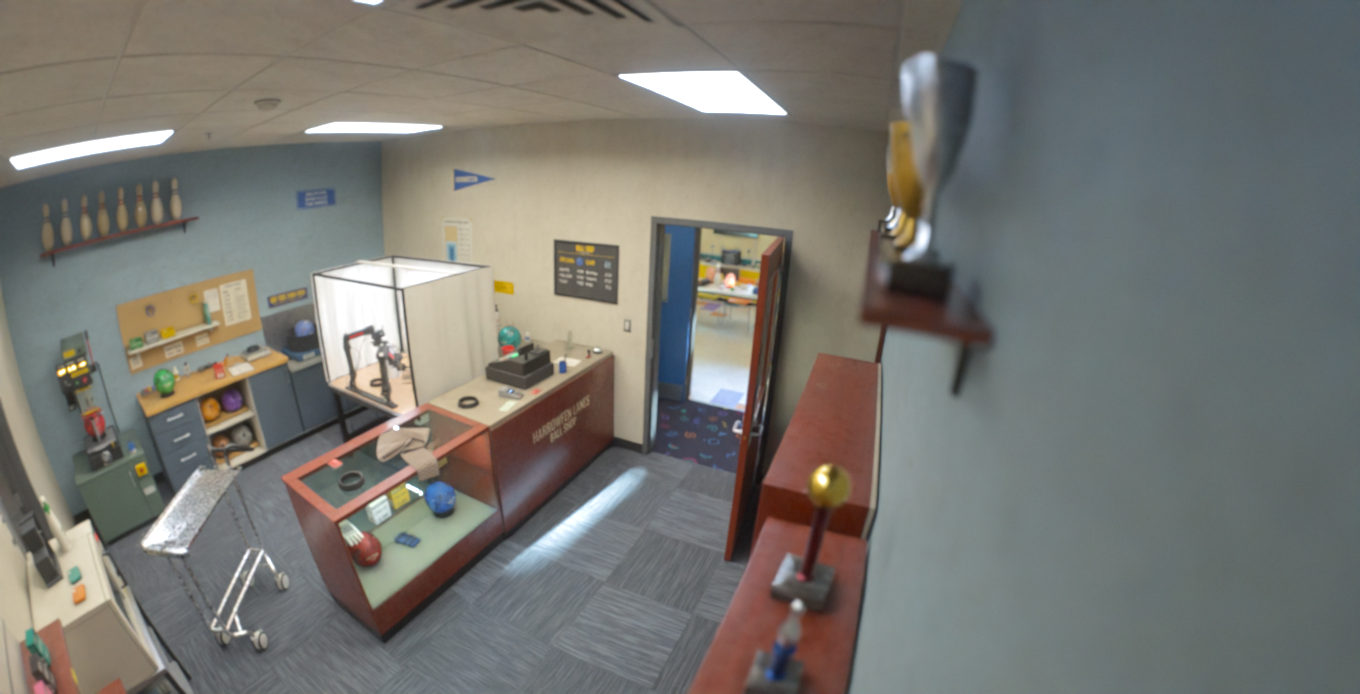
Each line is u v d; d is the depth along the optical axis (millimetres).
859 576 1117
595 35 1392
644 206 3802
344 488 2089
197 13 624
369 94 2075
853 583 1095
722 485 4058
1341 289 51
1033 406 348
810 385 2117
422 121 3434
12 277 1341
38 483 1266
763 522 1442
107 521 1954
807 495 1358
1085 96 267
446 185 4569
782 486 1389
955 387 637
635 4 1078
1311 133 57
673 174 3635
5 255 1245
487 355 3814
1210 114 120
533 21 1189
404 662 2102
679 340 5332
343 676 1898
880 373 2293
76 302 1986
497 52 1554
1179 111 146
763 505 1425
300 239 4148
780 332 3641
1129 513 172
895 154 809
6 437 950
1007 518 348
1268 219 89
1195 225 143
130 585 1771
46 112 634
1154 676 105
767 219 3456
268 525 2834
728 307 9728
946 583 466
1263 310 94
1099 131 249
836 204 3231
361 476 2181
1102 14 214
